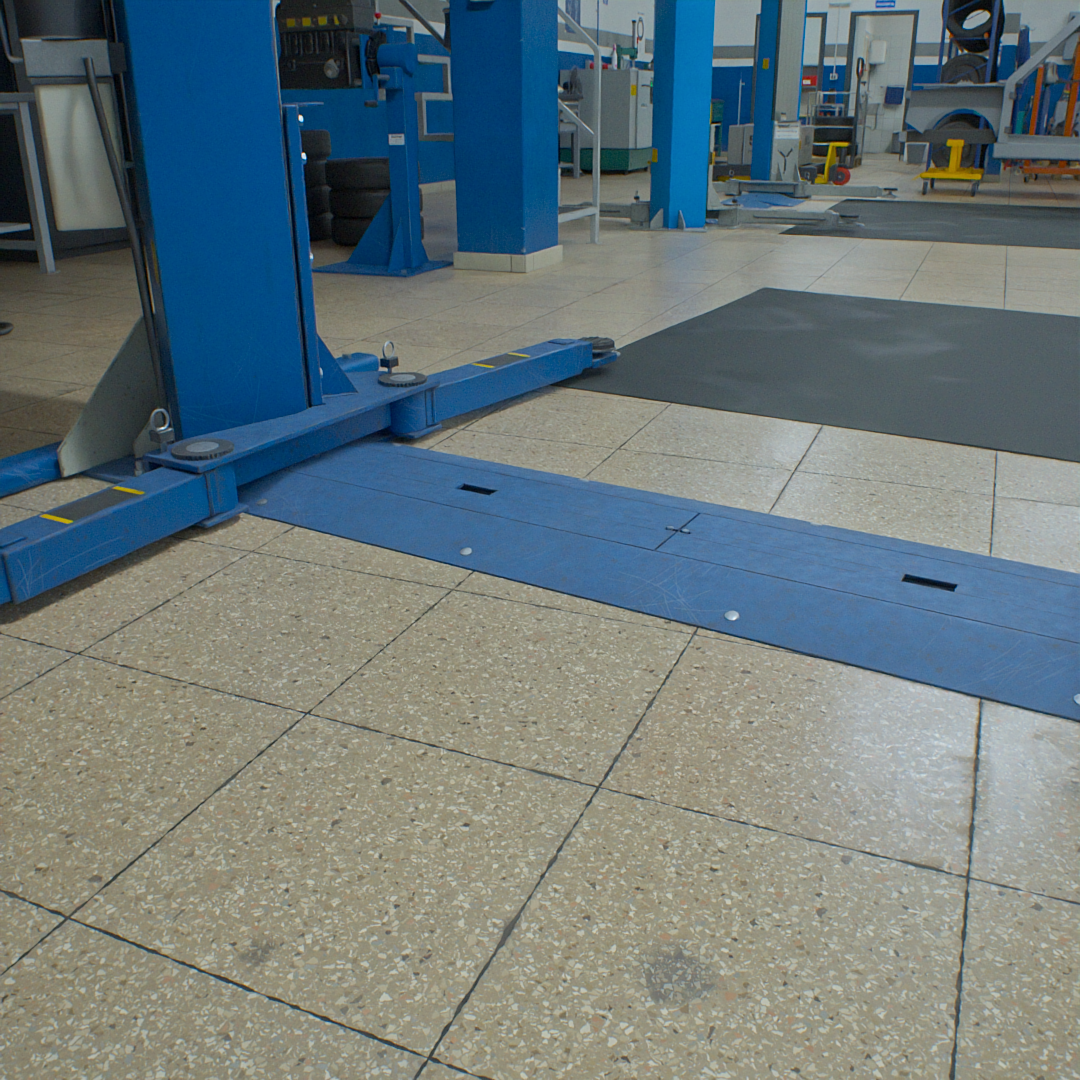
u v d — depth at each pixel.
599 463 2.242
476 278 4.708
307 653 1.467
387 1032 0.858
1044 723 1.284
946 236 6.211
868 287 4.437
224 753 1.238
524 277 4.726
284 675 1.409
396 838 1.092
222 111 1.901
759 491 2.073
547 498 1.930
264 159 1.961
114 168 1.875
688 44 6.102
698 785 1.175
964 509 1.975
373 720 1.305
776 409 2.619
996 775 1.185
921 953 0.934
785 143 8.906
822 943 0.948
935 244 5.871
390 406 2.348
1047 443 2.348
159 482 1.794
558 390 2.823
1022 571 1.623
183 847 1.078
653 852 1.069
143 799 1.154
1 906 0.994
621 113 11.883
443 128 9.801
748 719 1.301
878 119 18.543
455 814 1.129
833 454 2.292
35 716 1.313
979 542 1.824
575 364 2.831
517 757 1.229
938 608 1.496
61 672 1.418
